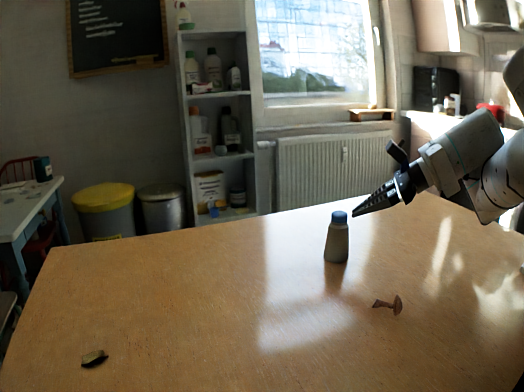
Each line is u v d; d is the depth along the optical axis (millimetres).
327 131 2196
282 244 788
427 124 2011
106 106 1858
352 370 378
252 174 1944
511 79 236
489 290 439
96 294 633
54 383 386
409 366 350
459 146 468
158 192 1748
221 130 1953
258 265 706
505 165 312
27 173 1853
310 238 801
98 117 1865
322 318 505
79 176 1932
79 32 1690
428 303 471
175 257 775
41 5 1592
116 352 466
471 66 1894
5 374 386
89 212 1607
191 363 440
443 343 367
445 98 1898
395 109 2287
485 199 444
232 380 400
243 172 2123
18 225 966
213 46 1872
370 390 333
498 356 287
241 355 449
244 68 1788
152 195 1728
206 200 1995
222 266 717
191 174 1815
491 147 429
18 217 1043
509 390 218
